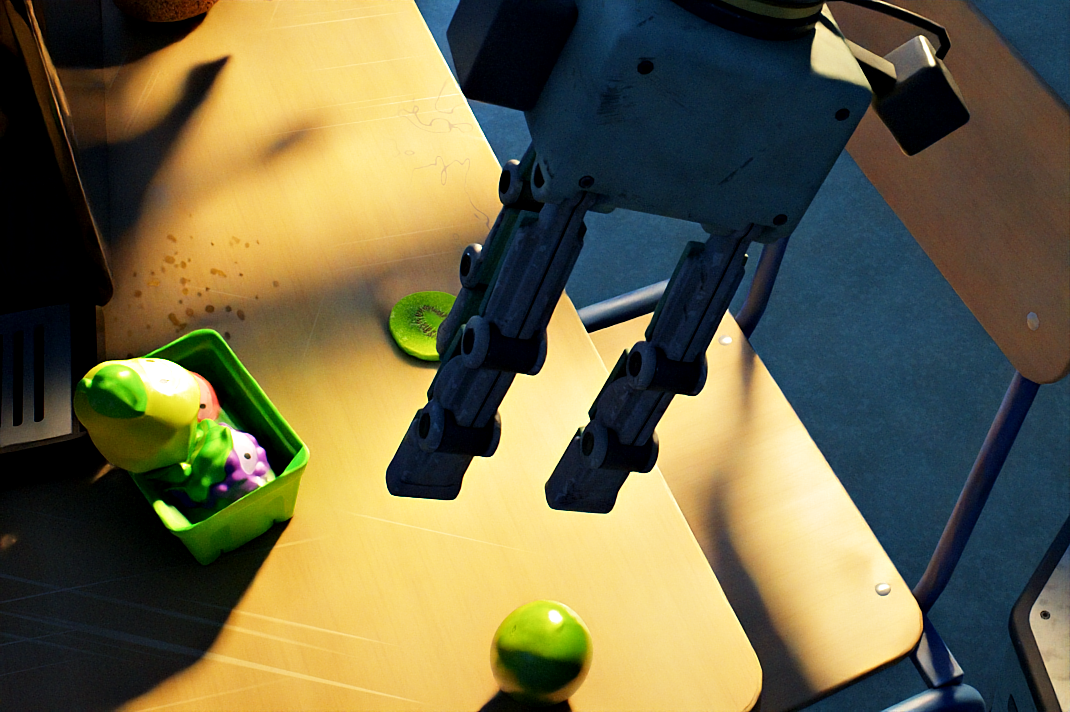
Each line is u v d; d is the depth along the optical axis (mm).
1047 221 1090
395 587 892
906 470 1923
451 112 1155
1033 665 1455
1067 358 1086
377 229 1074
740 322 1443
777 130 490
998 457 1181
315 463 945
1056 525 1881
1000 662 1756
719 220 504
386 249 1062
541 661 819
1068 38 2493
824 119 493
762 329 2060
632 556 913
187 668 852
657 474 952
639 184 486
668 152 482
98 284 990
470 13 490
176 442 858
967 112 542
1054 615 1491
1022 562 1845
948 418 1979
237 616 874
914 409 1986
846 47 507
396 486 542
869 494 1897
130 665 852
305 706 841
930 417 1979
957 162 1162
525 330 510
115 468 935
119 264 1041
